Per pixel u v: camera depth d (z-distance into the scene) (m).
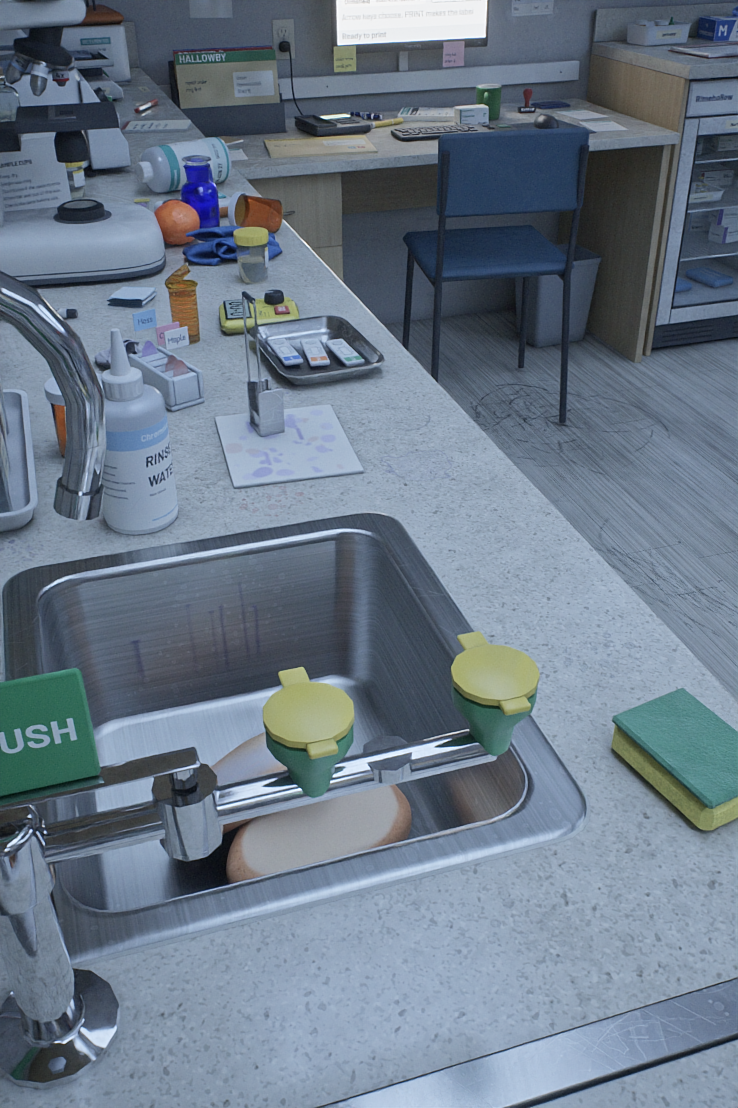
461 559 0.837
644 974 0.516
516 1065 0.475
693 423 3.146
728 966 0.519
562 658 0.728
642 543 2.577
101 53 2.840
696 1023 0.491
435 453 0.994
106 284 1.434
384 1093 0.465
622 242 3.492
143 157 1.833
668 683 0.704
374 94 3.463
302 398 1.105
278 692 0.448
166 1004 0.506
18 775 0.409
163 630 0.865
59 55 1.338
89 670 0.859
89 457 0.582
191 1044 0.488
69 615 0.829
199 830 0.438
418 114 3.346
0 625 0.769
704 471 2.889
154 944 0.533
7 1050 0.479
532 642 0.744
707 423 3.145
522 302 3.361
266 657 0.908
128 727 0.889
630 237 3.439
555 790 0.619
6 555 0.850
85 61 2.606
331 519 0.887
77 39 2.803
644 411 3.222
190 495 0.931
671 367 3.512
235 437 1.019
